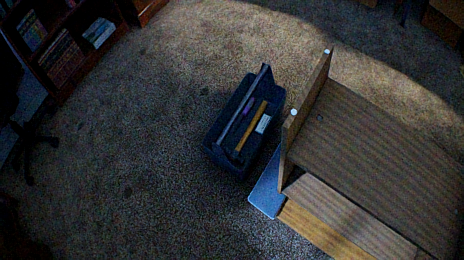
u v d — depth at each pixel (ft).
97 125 4.307
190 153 3.708
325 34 4.512
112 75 4.884
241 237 3.032
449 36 3.878
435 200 1.533
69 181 3.801
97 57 5.155
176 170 3.610
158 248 3.093
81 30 5.243
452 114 3.262
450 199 1.494
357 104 2.069
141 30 5.469
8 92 2.874
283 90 3.510
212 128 3.379
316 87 1.954
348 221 2.393
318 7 4.937
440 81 3.616
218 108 4.023
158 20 5.544
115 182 3.664
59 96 4.603
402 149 1.797
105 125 4.251
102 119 4.349
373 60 4.074
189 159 3.663
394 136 1.865
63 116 4.629
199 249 3.038
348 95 2.127
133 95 4.479
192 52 4.759
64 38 4.243
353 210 2.436
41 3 3.944
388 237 2.216
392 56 4.059
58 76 4.460
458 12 3.257
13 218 3.201
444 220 1.435
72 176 3.840
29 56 3.695
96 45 4.980
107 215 3.427
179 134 3.906
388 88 3.723
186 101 4.202
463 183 1.512
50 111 4.579
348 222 2.388
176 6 5.704
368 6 4.778
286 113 3.787
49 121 4.643
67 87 4.714
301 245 2.887
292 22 4.775
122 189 3.585
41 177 3.946
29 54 3.740
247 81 3.814
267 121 3.644
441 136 3.150
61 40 4.196
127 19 5.785
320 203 2.541
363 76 3.933
